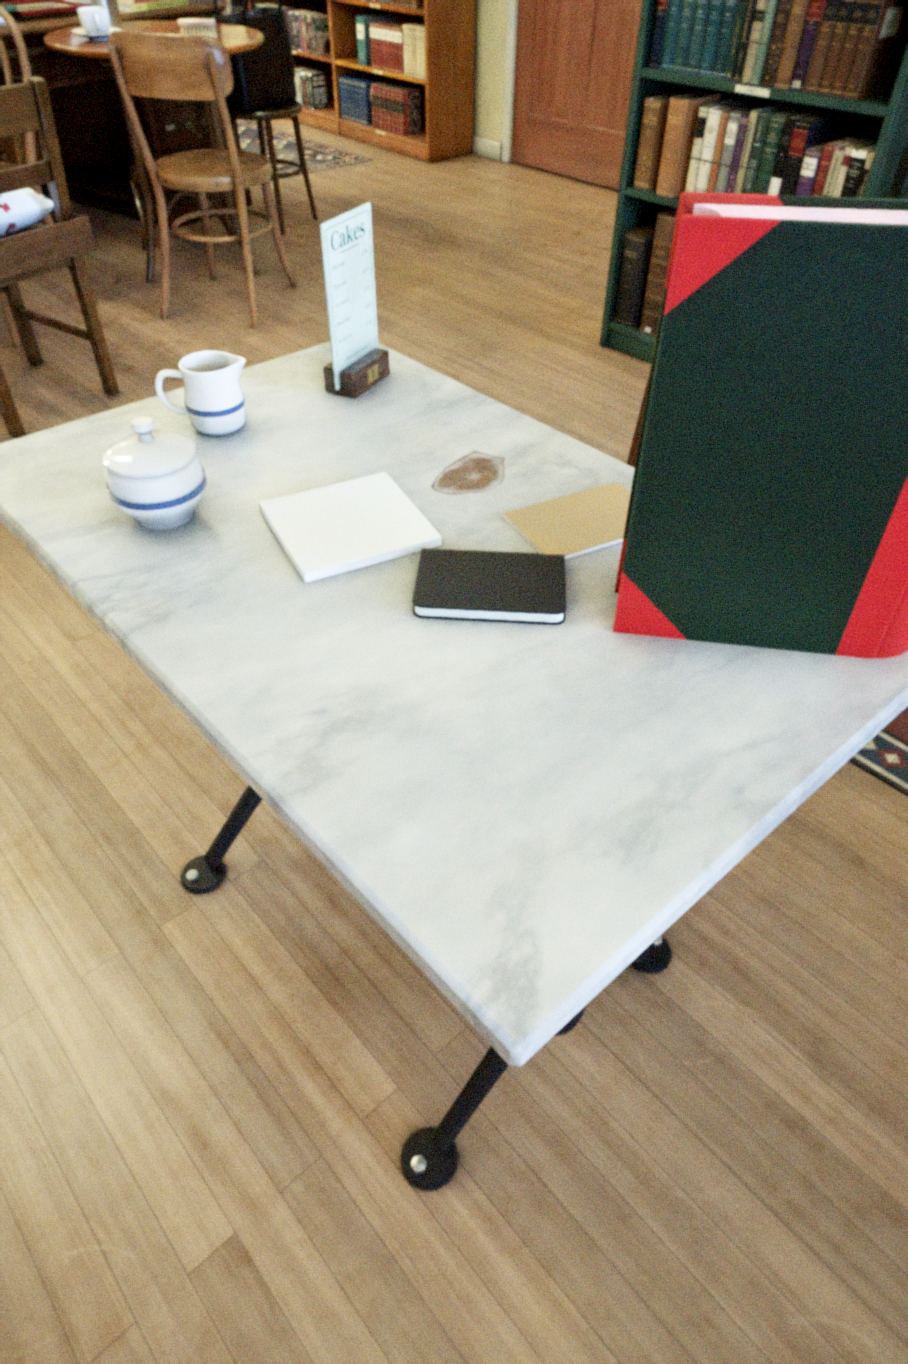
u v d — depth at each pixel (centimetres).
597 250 387.5
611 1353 100.6
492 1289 104.8
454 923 58.8
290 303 339.2
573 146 464.1
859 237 57.0
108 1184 112.8
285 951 136.5
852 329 60.7
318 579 87.3
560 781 68.0
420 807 66.0
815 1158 115.5
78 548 90.9
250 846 151.1
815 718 73.2
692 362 63.8
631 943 58.0
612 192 454.8
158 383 105.4
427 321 327.0
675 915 61.0
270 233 402.3
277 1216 110.2
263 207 431.9
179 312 331.3
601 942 57.8
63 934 138.7
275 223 332.4
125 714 174.6
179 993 131.5
